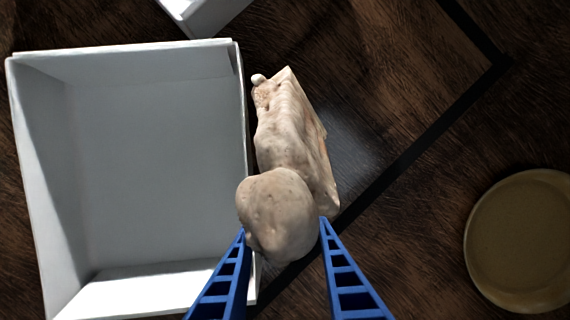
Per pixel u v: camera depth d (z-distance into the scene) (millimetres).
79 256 425
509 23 465
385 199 475
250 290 394
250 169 401
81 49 339
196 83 442
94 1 429
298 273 477
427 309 494
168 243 458
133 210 452
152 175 449
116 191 448
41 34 429
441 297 493
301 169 173
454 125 472
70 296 400
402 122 467
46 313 358
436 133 471
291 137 178
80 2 428
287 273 476
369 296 107
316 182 175
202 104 445
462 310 497
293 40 449
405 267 486
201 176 453
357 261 481
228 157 453
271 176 136
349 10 450
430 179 477
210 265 440
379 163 470
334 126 462
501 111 475
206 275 417
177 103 443
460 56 464
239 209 133
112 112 439
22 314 458
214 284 122
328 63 454
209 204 457
